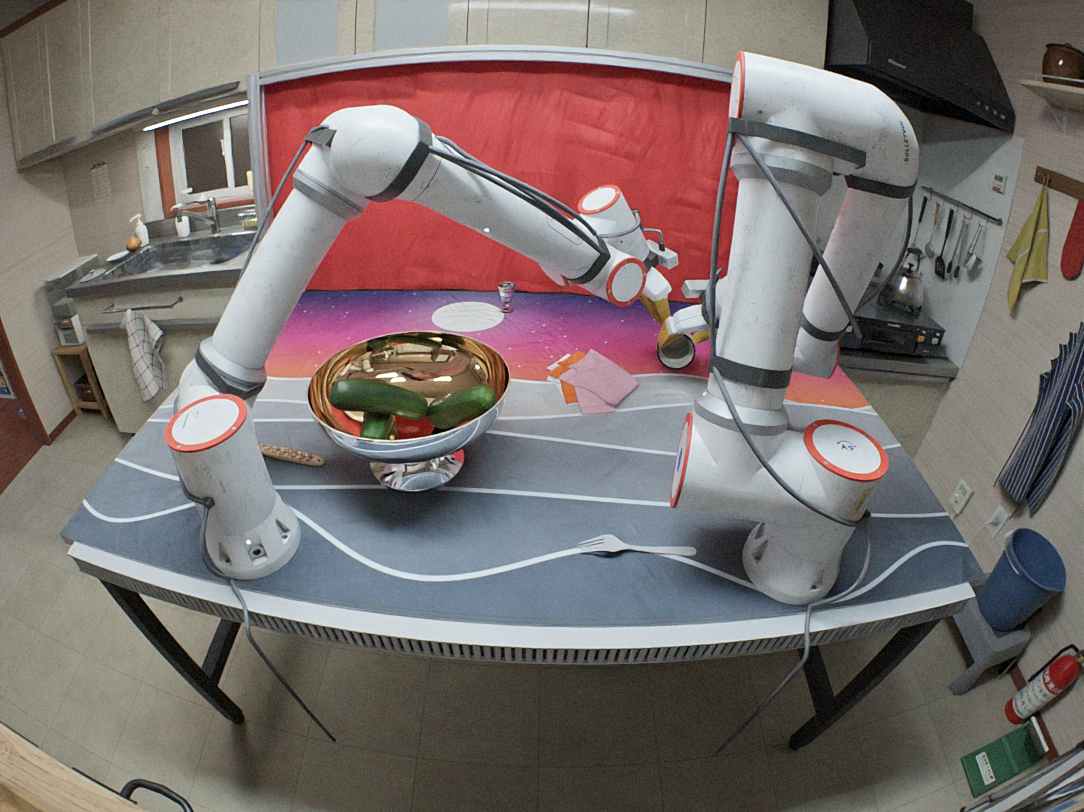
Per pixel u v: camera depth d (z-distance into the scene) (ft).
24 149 4.090
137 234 5.759
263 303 1.936
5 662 2.741
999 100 3.447
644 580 2.087
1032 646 3.301
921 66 3.435
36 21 3.016
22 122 3.838
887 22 3.422
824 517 1.736
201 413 1.740
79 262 5.771
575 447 2.829
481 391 2.166
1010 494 3.921
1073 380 3.111
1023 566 3.561
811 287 2.156
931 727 3.270
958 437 5.296
